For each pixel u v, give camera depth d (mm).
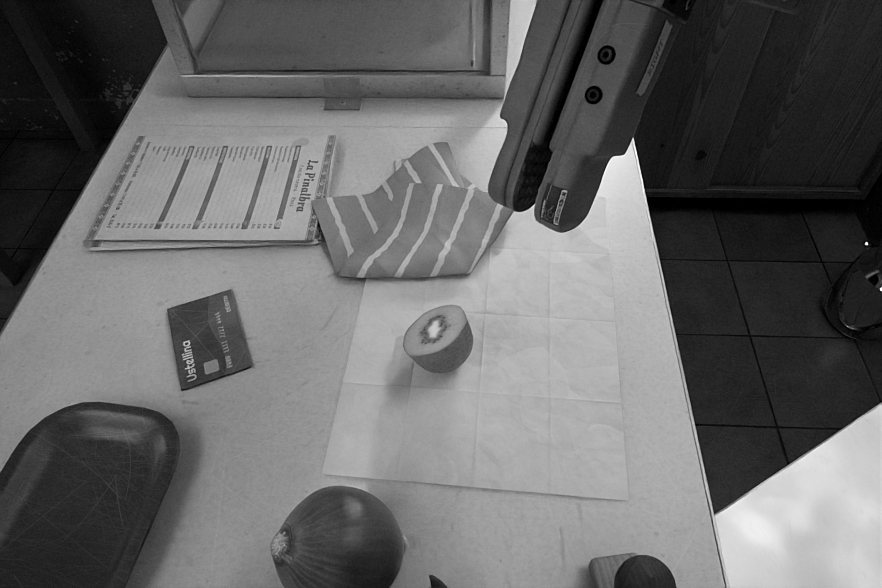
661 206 1925
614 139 207
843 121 1645
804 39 1484
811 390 1528
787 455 1429
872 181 1755
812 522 480
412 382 502
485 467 457
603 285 557
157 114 732
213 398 500
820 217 1878
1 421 493
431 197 597
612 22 191
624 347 518
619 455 460
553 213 213
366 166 665
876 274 1509
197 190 640
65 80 1994
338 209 614
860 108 1614
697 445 464
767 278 1743
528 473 454
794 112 1632
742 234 1846
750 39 1469
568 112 204
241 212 617
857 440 519
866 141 1688
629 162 657
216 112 731
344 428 480
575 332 527
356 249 587
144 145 681
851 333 1625
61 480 458
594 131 200
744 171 1783
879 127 1654
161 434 466
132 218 615
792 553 467
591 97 198
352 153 679
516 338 525
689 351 1605
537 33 204
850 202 1908
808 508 487
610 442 466
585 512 437
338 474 457
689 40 1478
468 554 422
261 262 587
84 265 591
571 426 475
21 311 559
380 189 634
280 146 676
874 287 1508
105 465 465
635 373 503
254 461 466
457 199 589
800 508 487
